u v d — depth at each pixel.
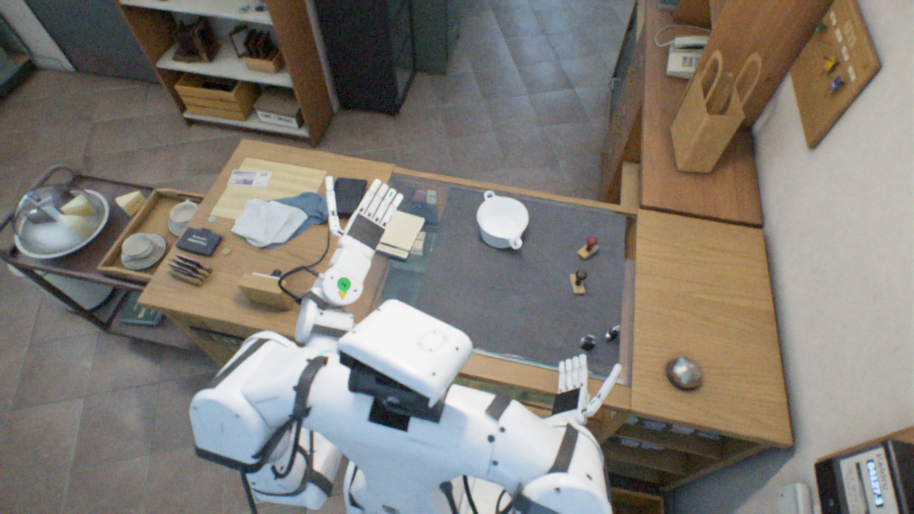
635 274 1.422
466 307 1.363
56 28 3.100
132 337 2.165
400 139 3.022
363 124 3.095
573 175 2.858
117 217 1.827
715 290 1.391
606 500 0.560
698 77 1.563
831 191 1.237
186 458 2.016
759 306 1.363
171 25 2.790
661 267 1.433
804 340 1.233
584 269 1.429
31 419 2.103
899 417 0.906
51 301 2.414
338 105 3.164
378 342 0.531
